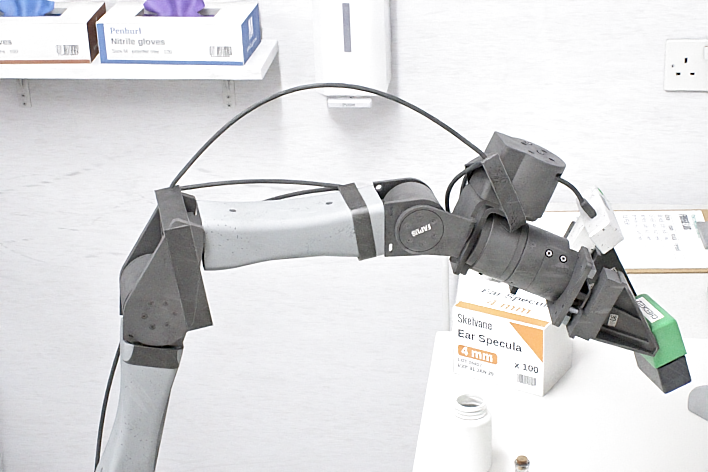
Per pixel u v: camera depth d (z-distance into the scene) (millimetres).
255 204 1396
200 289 1362
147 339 1373
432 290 2633
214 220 1353
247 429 2808
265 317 2701
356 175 2559
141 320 1364
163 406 1414
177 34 2349
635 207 2461
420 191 1400
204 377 2772
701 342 1941
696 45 2375
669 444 1727
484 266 1424
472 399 1685
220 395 2784
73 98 2570
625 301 1428
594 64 2421
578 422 1778
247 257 1367
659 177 2487
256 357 2739
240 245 1361
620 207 2464
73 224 2674
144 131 2578
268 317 2700
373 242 1385
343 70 2377
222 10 2398
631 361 1904
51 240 2693
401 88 2483
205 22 2341
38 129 2604
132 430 1415
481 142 2504
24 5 2420
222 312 2708
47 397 2838
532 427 1772
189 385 2784
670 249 2300
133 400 1402
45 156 2624
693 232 2352
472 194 1419
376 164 2546
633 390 1839
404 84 2479
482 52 2438
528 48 2425
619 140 2470
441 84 2470
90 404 2831
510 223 1398
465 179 1436
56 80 2560
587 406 1810
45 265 2717
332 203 1392
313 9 2359
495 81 2456
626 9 2376
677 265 2249
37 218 2678
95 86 2555
